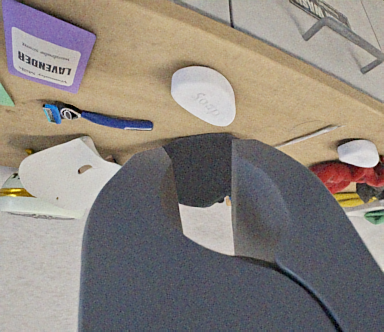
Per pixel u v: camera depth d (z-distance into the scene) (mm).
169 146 388
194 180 365
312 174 81
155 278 52
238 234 126
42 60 203
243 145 113
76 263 542
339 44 369
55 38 188
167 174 93
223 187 353
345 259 52
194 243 60
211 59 231
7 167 537
